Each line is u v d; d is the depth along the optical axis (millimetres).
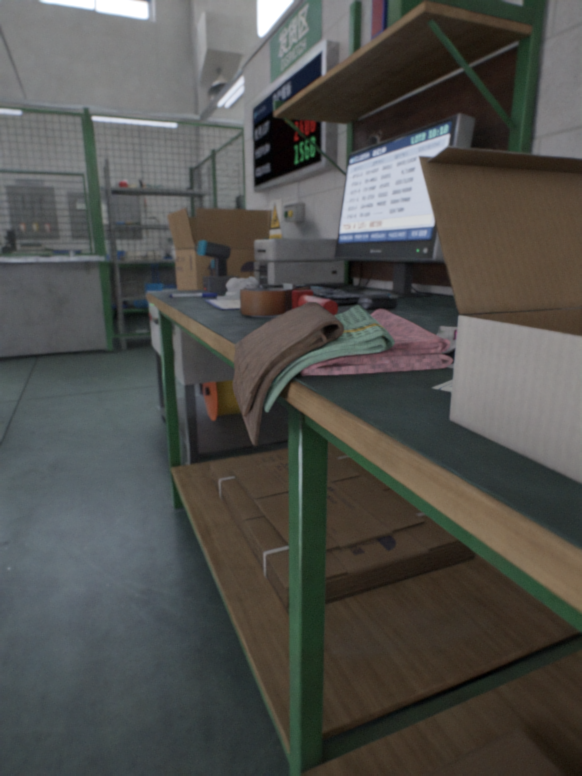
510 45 1137
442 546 1186
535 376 295
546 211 408
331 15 1862
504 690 864
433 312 1045
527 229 396
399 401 426
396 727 817
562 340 275
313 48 2023
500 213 391
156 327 2419
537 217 403
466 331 348
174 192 4780
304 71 1991
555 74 1040
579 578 216
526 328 298
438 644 969
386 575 1131
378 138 1602
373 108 1564
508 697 850
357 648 961
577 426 271
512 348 310
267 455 1714
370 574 1111
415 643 972
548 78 1057
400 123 1488
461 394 360
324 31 1924
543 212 407
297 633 671
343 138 1879
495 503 261
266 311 956
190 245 1871
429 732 789
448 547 1189
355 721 814
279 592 1081
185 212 1795
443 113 1313
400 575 1149
